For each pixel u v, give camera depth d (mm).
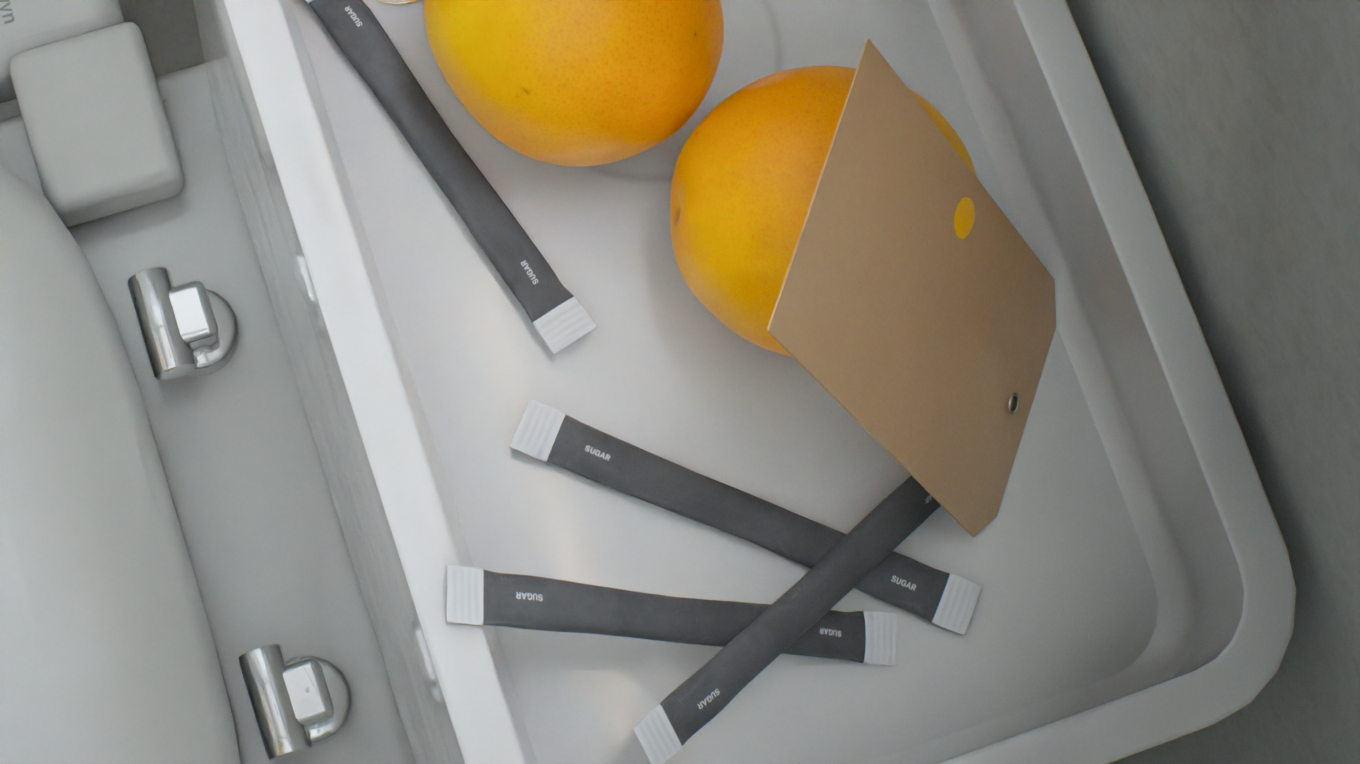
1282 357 525
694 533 569
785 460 575
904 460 532
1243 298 537
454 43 557
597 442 570
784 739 554
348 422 566
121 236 1014
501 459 575
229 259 1010
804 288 493
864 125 505
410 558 530
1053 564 566
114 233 1014
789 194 533
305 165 559
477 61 554
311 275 551
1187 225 556
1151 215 554
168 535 930
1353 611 520
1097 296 570
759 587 565
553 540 569
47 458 934
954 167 537
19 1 1024
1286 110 492
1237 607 529
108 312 963
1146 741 515
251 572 969
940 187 533
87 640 911
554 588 531
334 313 548
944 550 567
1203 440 537
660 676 559
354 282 550
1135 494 570
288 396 992
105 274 1009
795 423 578
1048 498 571
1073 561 566
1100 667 558
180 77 1036
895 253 520
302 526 975
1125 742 515
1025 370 574
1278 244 512
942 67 606
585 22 543
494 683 521
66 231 974
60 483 931
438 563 530
